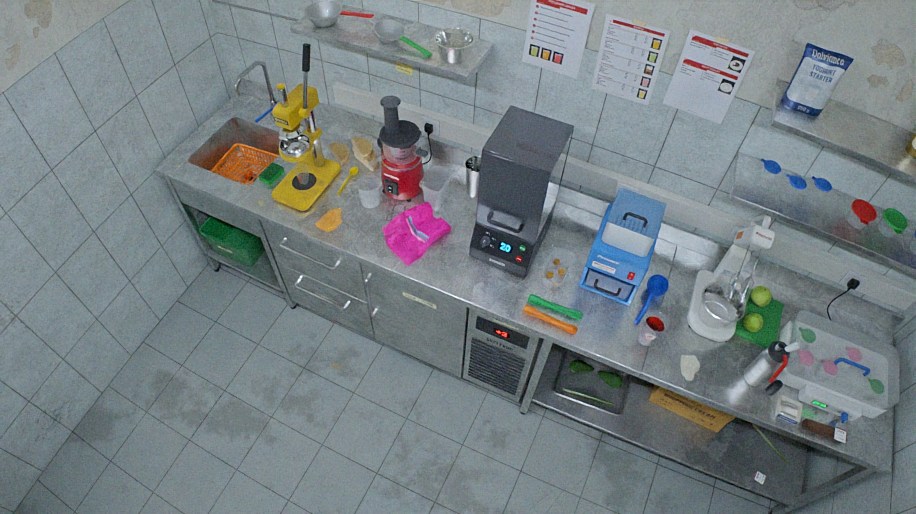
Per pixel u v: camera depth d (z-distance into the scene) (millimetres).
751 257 2120
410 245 2203
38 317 2129
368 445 2573
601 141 2075
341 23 2011
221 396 2685
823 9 1364
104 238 2360
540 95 2043
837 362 1748
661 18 1622
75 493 2331
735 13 1501
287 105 2033
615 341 1980
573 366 2547
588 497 2449
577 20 1748
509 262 2095
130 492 2362
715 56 1622
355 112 2562
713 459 2337
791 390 1868
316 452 2541
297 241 2348
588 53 1823
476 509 2410
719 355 1952
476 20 1917
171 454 2490
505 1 1818
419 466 2521
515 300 2075
